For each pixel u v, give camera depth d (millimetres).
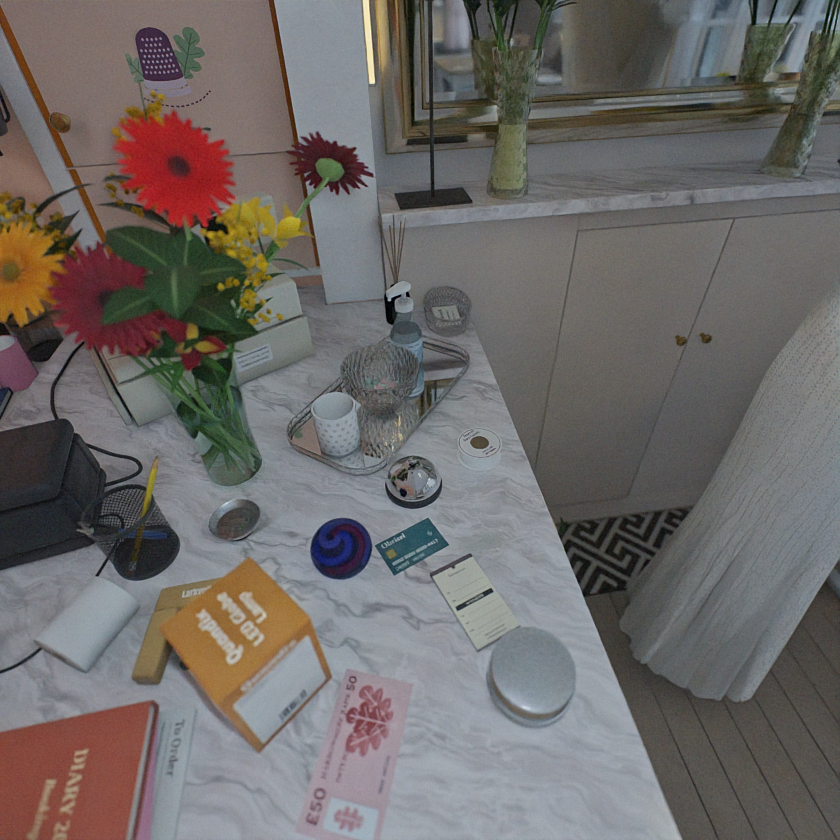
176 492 751
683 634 1221
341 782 473
